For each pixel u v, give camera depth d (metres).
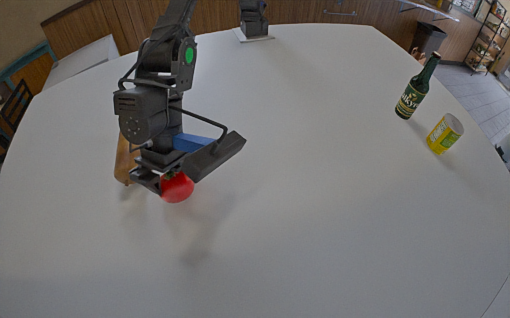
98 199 0.399
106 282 0.302
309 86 0.603
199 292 0.310
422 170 0.441
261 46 0.743
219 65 0.666
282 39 0.782
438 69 2.563
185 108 0.550
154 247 0.351
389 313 0.272
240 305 0.300
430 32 1.690
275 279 0.325
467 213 0.365
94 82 0.660
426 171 0.439
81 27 1.081
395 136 0.501
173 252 0.348
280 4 1.505
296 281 0.322
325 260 0.341
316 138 0.492
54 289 0.270
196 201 0.405
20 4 0.628
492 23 1.893
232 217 0.388
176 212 0.391
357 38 0.840
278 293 0.311
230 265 0.339
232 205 0.402
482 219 0.349
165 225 0.376
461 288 0.266
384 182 0.425
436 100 0.609
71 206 0.384
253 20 0.721
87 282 0.295
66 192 0.403
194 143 0.306
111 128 0.517
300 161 0.457
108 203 0.395
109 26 1.192
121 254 0.337
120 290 0.298
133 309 0.281
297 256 0.347
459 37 2.180
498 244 0.299
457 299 0.254
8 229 0.321
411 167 0.446
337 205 0.399
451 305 0.251
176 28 0.243
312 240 0.362
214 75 0.633
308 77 0.630
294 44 0.759
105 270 0.315
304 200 0.407
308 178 0.434
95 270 0.312
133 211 0.389
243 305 0.300
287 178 0.434
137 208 0.393
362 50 0.768
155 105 0.252
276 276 0.328
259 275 0.329
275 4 1.496
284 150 0.473
